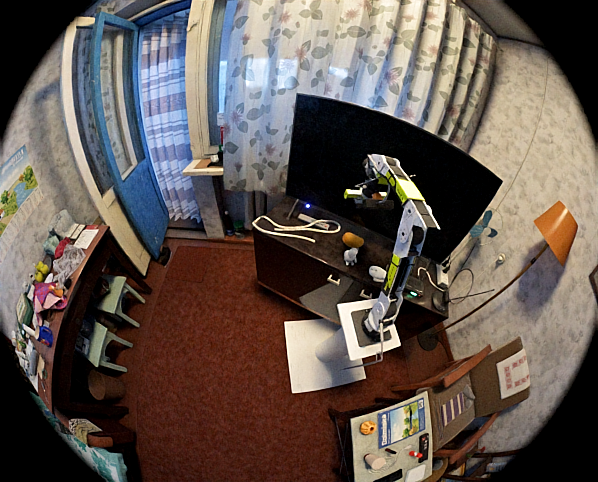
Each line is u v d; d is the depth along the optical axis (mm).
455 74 482
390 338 562
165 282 1282
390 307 491
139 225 1073
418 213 367
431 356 1057
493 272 798
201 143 1100
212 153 1172
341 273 788
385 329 512
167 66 739
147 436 345
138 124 902
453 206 578
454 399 489
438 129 789
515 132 459
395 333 577
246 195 1348
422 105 694
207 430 572
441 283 735
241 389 848
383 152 617
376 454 315
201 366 899
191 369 863
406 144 550
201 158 1187
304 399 852
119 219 912
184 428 527
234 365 960
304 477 389
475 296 938
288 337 1154
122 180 819
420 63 535
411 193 407
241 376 914
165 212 1624
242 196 1505
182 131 1196
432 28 311
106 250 694
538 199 391
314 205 949
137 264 1117
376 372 999
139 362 756
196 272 1417
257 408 770
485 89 545
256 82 692
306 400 847
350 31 453
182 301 1206
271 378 937
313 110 633
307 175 854
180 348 946
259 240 927
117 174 750
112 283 811
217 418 659
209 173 1071
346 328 588
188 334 1037
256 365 988
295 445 595
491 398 316
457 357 927
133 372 678
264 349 1078
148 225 1244
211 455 428
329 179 813
